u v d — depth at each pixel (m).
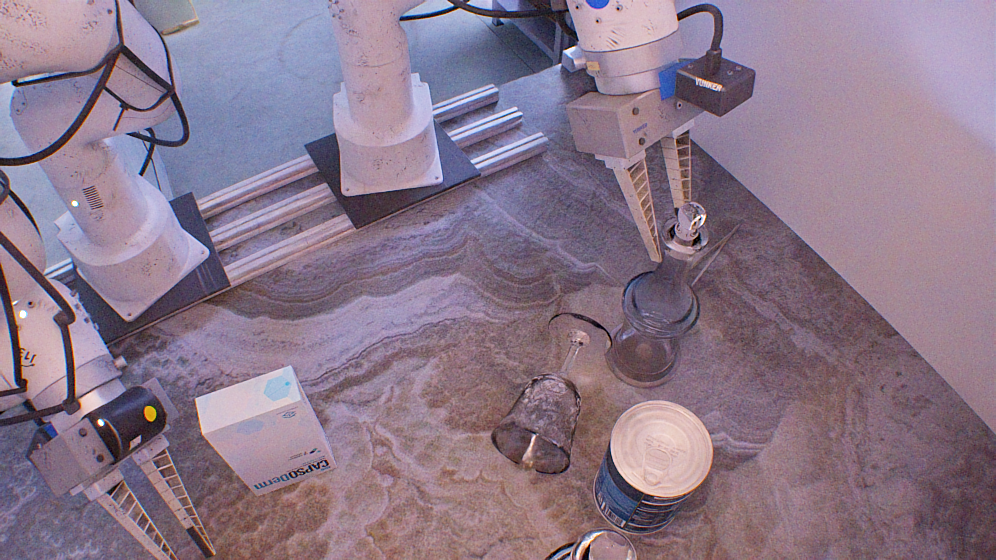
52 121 0.544
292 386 0.536
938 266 0.665
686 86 0.457
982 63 0.525
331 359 0.725
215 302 0.767
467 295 0.779
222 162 2.197
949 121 0.583
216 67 2.534
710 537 0.612
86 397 0.477
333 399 0.696
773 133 0.806
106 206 0.641
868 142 0.684
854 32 0.637
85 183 0.609
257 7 2.811
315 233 0.811
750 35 0.766
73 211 0.636
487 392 0.704
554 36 2.454
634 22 0.458
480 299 0.776
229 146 2.246
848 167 0.724
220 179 2.148
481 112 0.979
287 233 0.833
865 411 0.691
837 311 0.773
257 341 0.736
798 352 0.738
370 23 0.671
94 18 0.393
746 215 0.864
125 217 0.667
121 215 0.661
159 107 0.551
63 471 0.453
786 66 0.740
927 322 0.708
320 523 0.615
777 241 0.838
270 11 2.786
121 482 0.490
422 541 0.608
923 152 0.626
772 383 0.713
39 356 0.461
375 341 0.740
